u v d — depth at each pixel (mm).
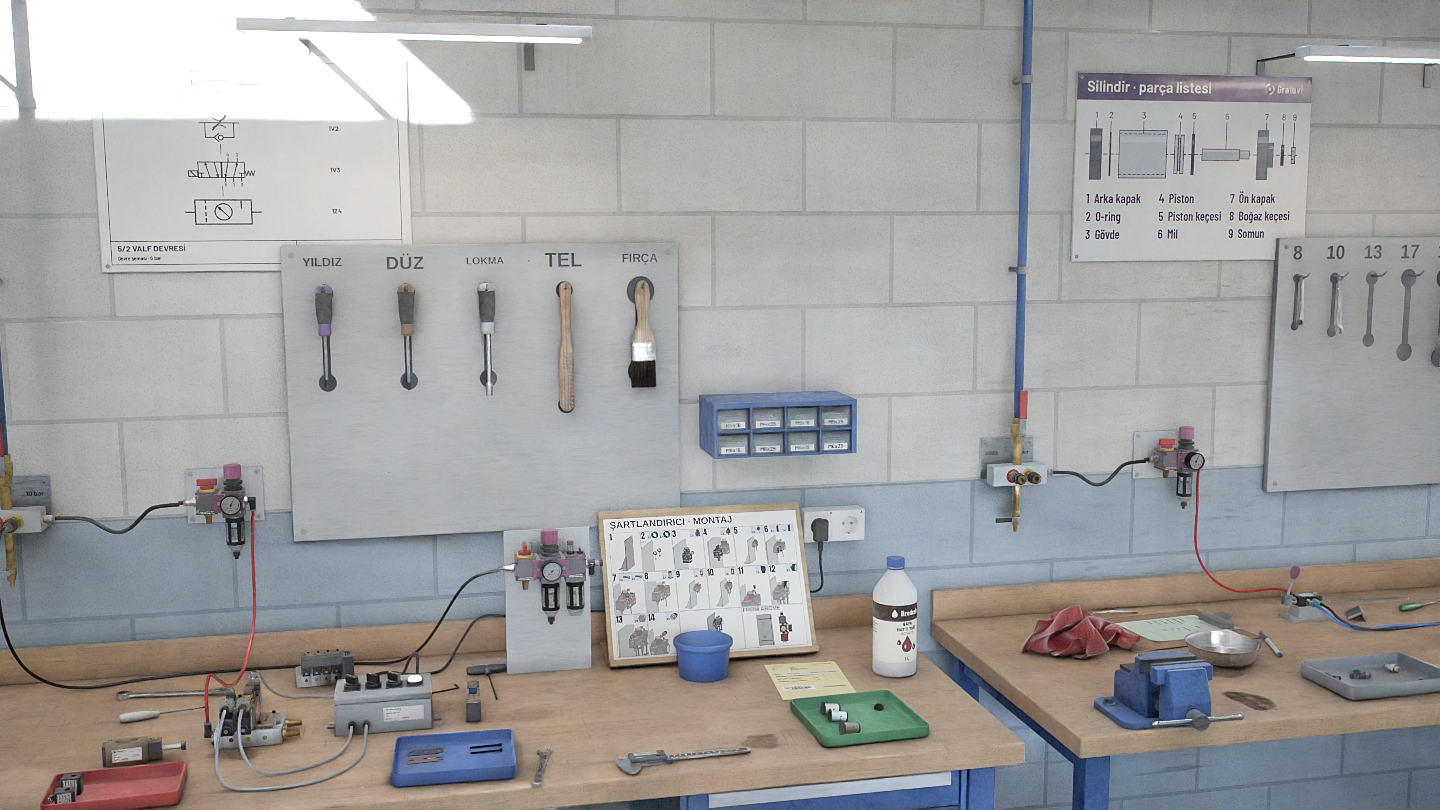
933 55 3001
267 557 2836
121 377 2731
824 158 2978
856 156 2993
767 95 2934
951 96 3022
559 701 2640
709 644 2836
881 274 3040
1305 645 2968
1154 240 3166
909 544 3138
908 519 3130
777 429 2872
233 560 2822
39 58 2625
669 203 2919
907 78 2995
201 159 2706
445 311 2831
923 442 3113
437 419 2856
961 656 2989
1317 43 3194
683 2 2871
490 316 2816
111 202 2681
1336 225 3266
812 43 2940
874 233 3025
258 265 2754
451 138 2806
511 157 2837
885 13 2966
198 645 2810
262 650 2839
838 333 3037
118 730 2499
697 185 2927
